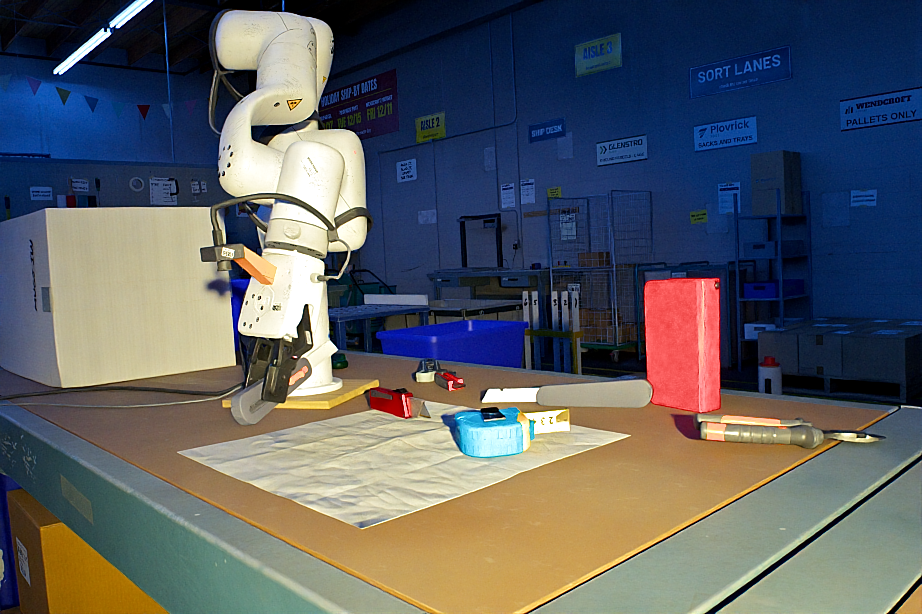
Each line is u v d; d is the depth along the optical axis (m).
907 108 5.716
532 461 0.772
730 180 6.862
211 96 1.087
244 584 0.562
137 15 9.898
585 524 0.588
